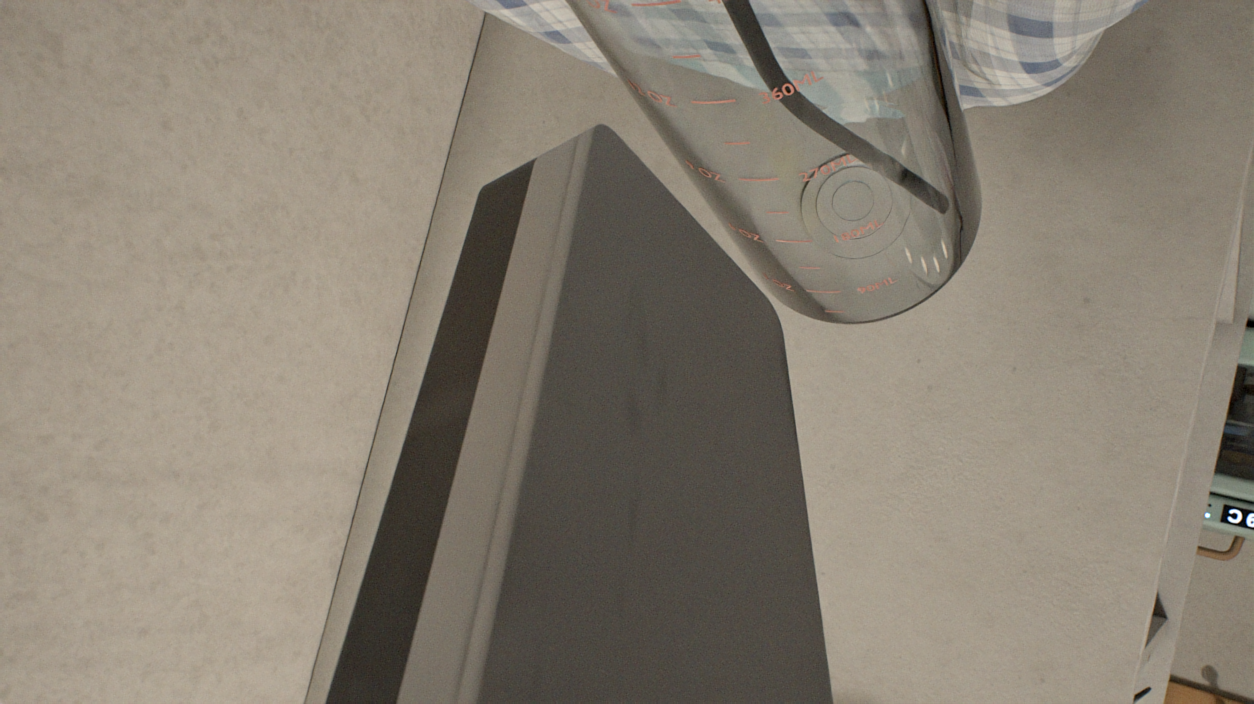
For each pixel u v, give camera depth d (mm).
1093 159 449
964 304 463
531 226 56
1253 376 1397
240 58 476
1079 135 453
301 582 567
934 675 444
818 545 474
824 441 480
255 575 539
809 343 491
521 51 591
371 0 534
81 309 434
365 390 581
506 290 53
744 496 59
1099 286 440
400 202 578
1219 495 1336
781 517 62
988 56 327
